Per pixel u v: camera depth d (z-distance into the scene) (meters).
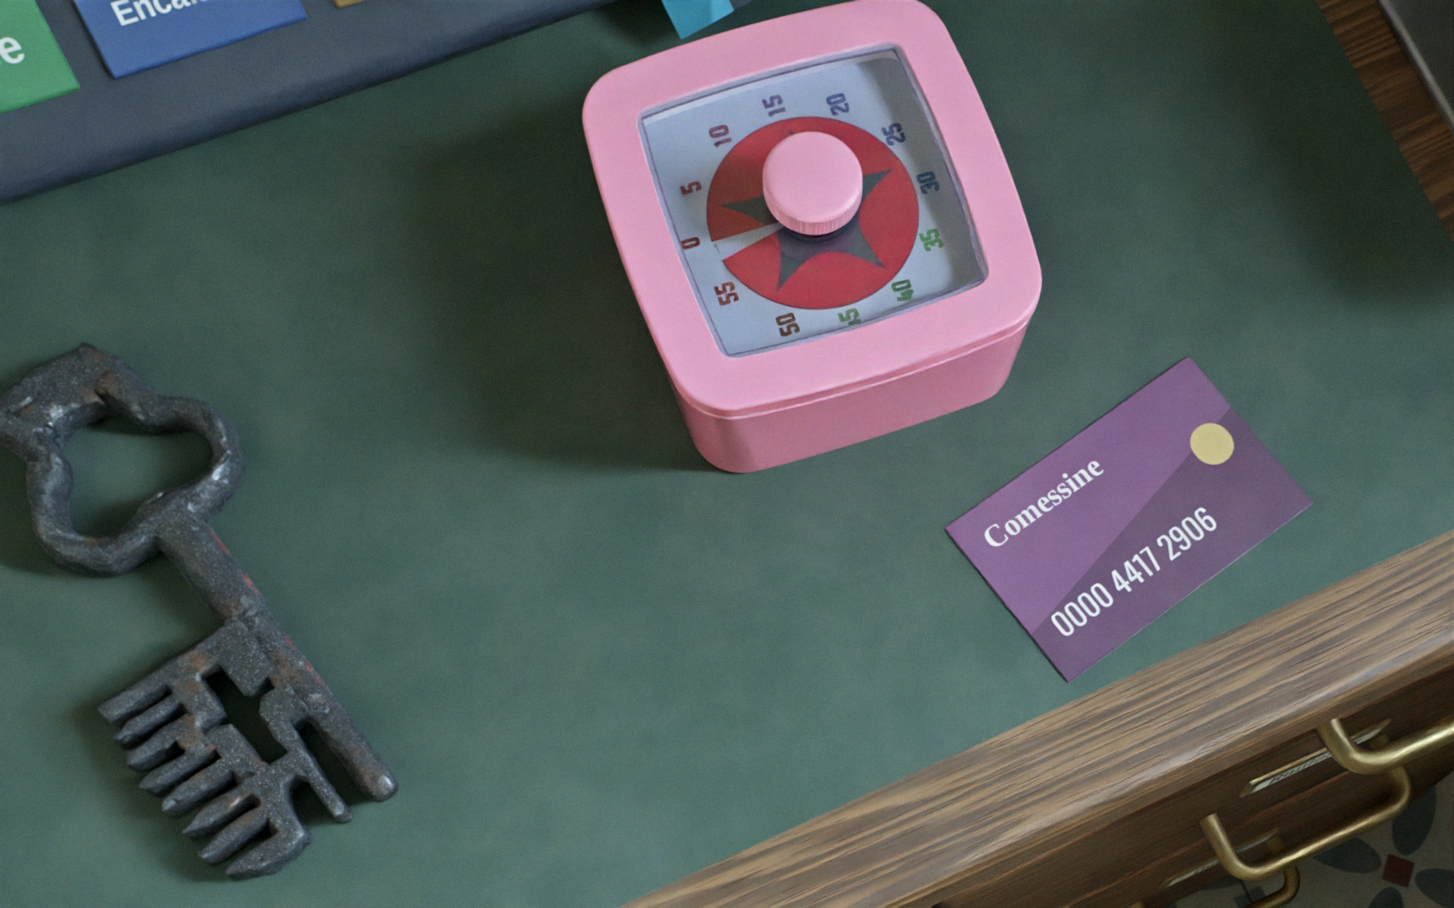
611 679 0.485
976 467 0.508
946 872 0.478
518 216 0.519
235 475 0.486
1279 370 0.522
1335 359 0.524
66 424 0.487
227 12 0.497
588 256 0.517
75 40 0.492
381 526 0.492
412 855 0.470
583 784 0.477
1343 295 0.529
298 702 0.468
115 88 0.496
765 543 0.498
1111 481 0.509
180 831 0.468
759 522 0.500
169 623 0.482
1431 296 0.531
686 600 0.492
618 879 0.471
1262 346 0.523
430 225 0.516
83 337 0.501
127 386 0.485
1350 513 0.511
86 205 0.511
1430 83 0.544
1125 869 0.899
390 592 0.488
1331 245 0.533
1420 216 0.537
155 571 0.485
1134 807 0.502
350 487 0.495
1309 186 0.537
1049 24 0.546
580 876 0.471
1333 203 0.536
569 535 0.495
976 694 0.491
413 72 0.528
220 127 0.506
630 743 0.481
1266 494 0.510
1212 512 0.508
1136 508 0.507
